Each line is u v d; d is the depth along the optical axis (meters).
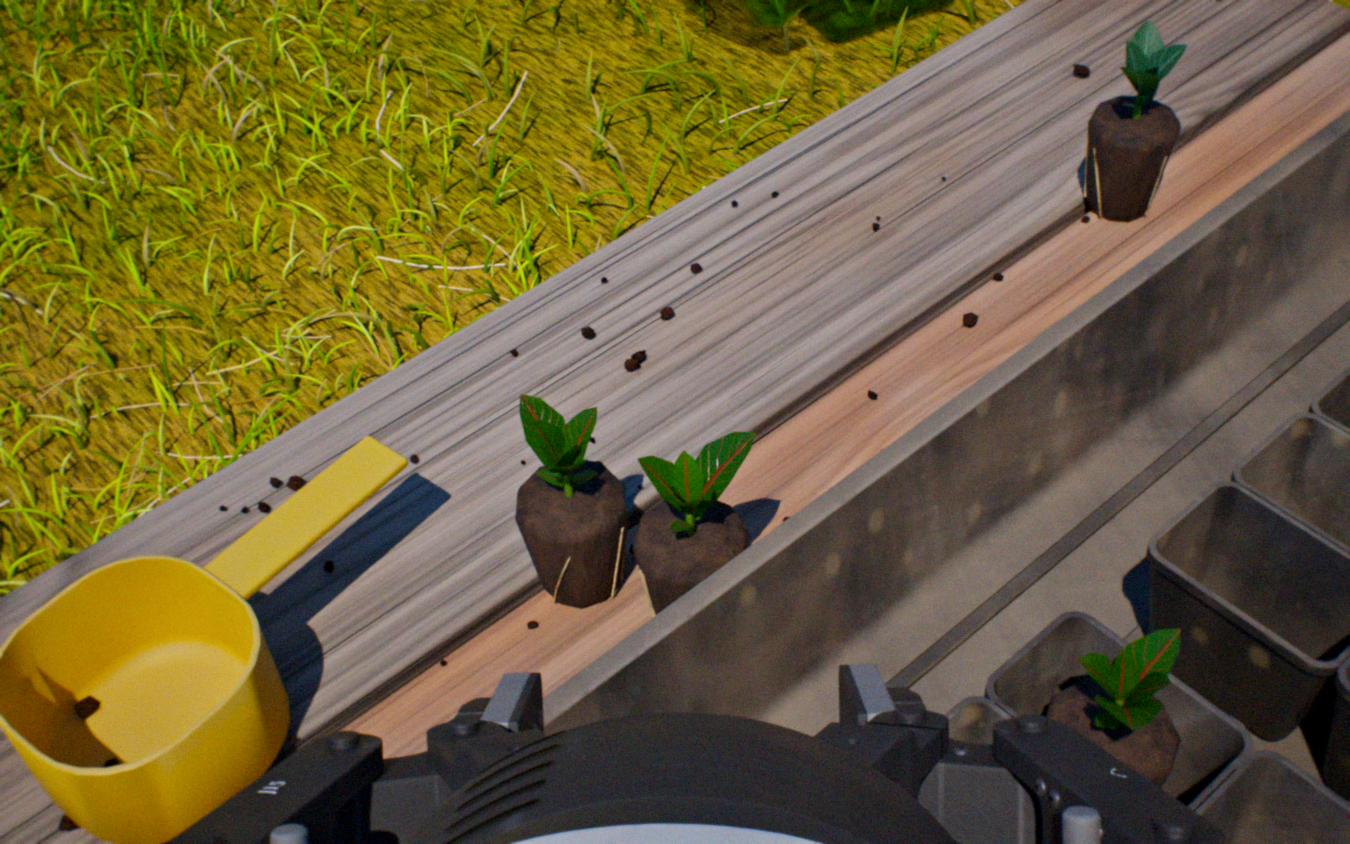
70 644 0.498
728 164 1.682
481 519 0.564
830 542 0.484
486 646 0.524
